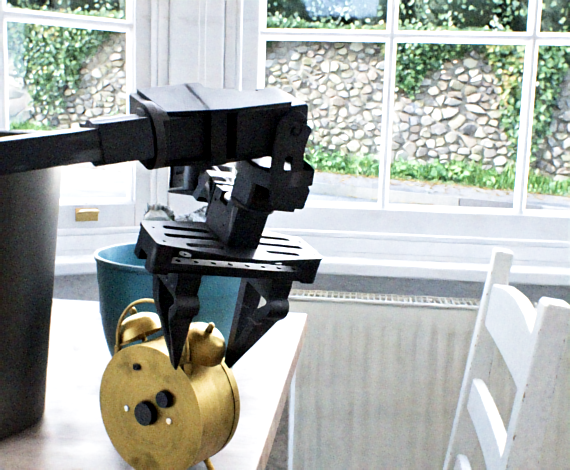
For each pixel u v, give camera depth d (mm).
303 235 1624
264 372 934
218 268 557
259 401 832
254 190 545
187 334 572
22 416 723
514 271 1513
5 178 634
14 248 660
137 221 1600
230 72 1588
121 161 465
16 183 643
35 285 695
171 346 577
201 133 500
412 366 1515
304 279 604
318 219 1653
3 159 431
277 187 536
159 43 1548
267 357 998
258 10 1602
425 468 1548
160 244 523
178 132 491
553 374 701
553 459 1509
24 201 655
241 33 1578
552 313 693
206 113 490
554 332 695
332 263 1553
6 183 636
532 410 708
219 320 758
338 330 1527
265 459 725
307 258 590
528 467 716
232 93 526
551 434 1502
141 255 548
